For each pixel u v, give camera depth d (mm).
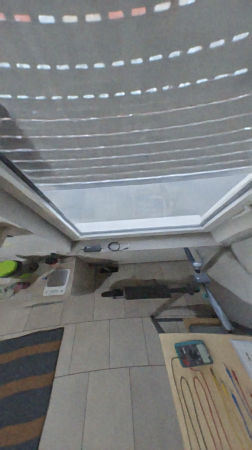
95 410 1307
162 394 1322
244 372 839
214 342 890
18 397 1371
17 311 1688
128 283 1773
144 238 1154
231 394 802
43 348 1492
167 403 1304
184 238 1136
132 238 1160
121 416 1288
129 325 1540
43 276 1132
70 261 1193
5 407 1357
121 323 1553
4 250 938
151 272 1839
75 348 1478
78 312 1631
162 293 1571
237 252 1135
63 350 1479
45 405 1332
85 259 1421
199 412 783
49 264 1071
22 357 1480
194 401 796
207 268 1573
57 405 1334
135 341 1475
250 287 1095
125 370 1387
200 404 790
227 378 828
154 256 1509
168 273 1822
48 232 837
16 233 702
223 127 494
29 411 1331
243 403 794
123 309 1619
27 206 687
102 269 1884
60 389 1368
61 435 1277
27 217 680
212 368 842
